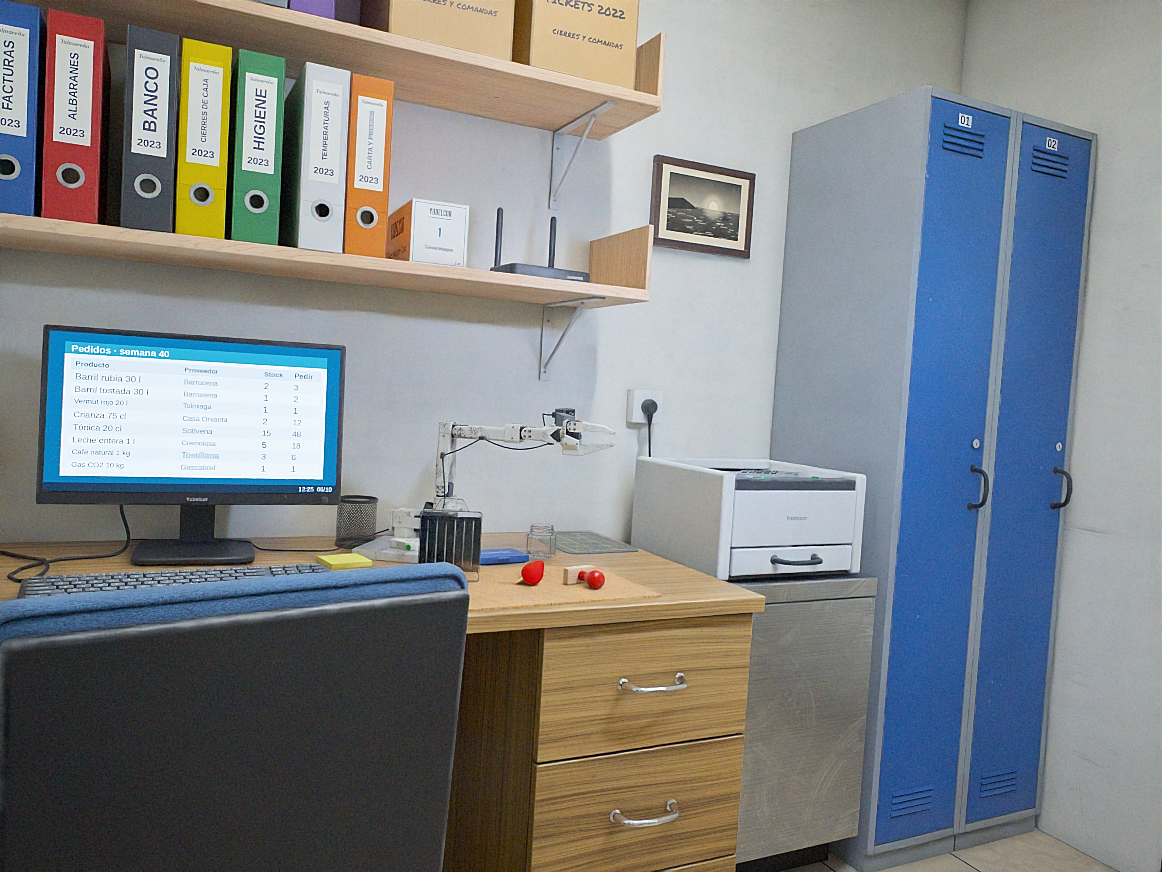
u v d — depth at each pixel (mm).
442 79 1722
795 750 1890
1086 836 2178
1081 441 2223
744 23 2244
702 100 2205
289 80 1773
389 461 1916
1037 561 2199
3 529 1609
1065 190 2151
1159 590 2041
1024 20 2410
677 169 2165
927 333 1978
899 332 1971
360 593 834
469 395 1987
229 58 1453
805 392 2247
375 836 856
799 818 1908
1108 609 2147
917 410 1981
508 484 2043
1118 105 2166
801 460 2252
